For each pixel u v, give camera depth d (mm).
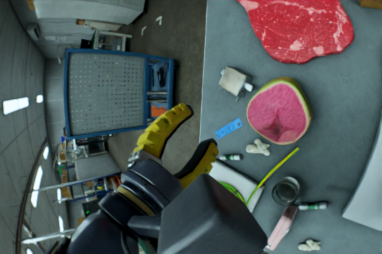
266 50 242
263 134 245
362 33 124
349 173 172
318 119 209
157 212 104
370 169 135
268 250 289
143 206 96
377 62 117
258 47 266
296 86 185
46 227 2573
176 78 1686
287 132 215
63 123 6935
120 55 1125
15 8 932
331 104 190
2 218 735
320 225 205
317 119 211
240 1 253
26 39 2267
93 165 3954
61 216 4859
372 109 138
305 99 184
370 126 143
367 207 131
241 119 318
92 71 992
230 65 318
